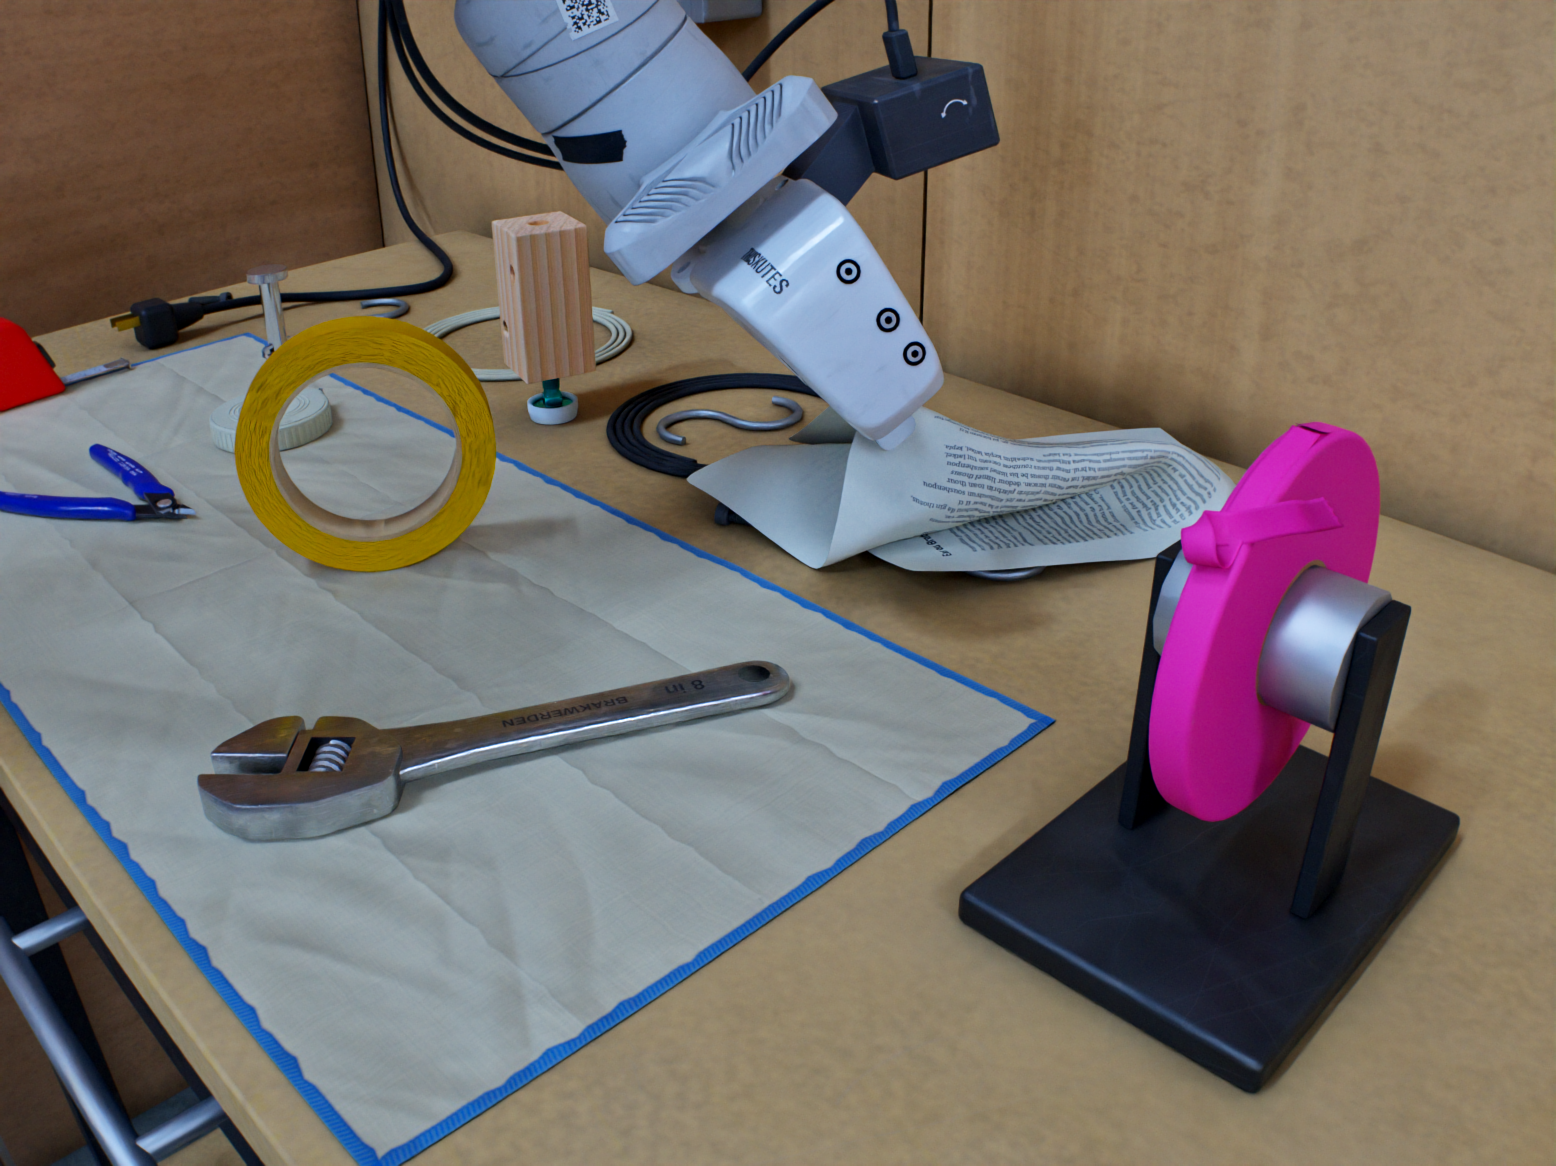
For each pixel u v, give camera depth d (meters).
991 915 0.375
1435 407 0.605
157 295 1.125
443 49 1.090
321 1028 0.349
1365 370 0.624
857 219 0.828
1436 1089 0.325
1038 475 0.572
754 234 0.463
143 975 0.370
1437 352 0.595
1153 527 0.612
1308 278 0.630
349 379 0.802
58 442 0.722
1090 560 0.575
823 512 0.607
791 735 0.471
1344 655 0.326
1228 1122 0.320
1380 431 0.629
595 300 0.936
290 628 0.538
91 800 0.436
